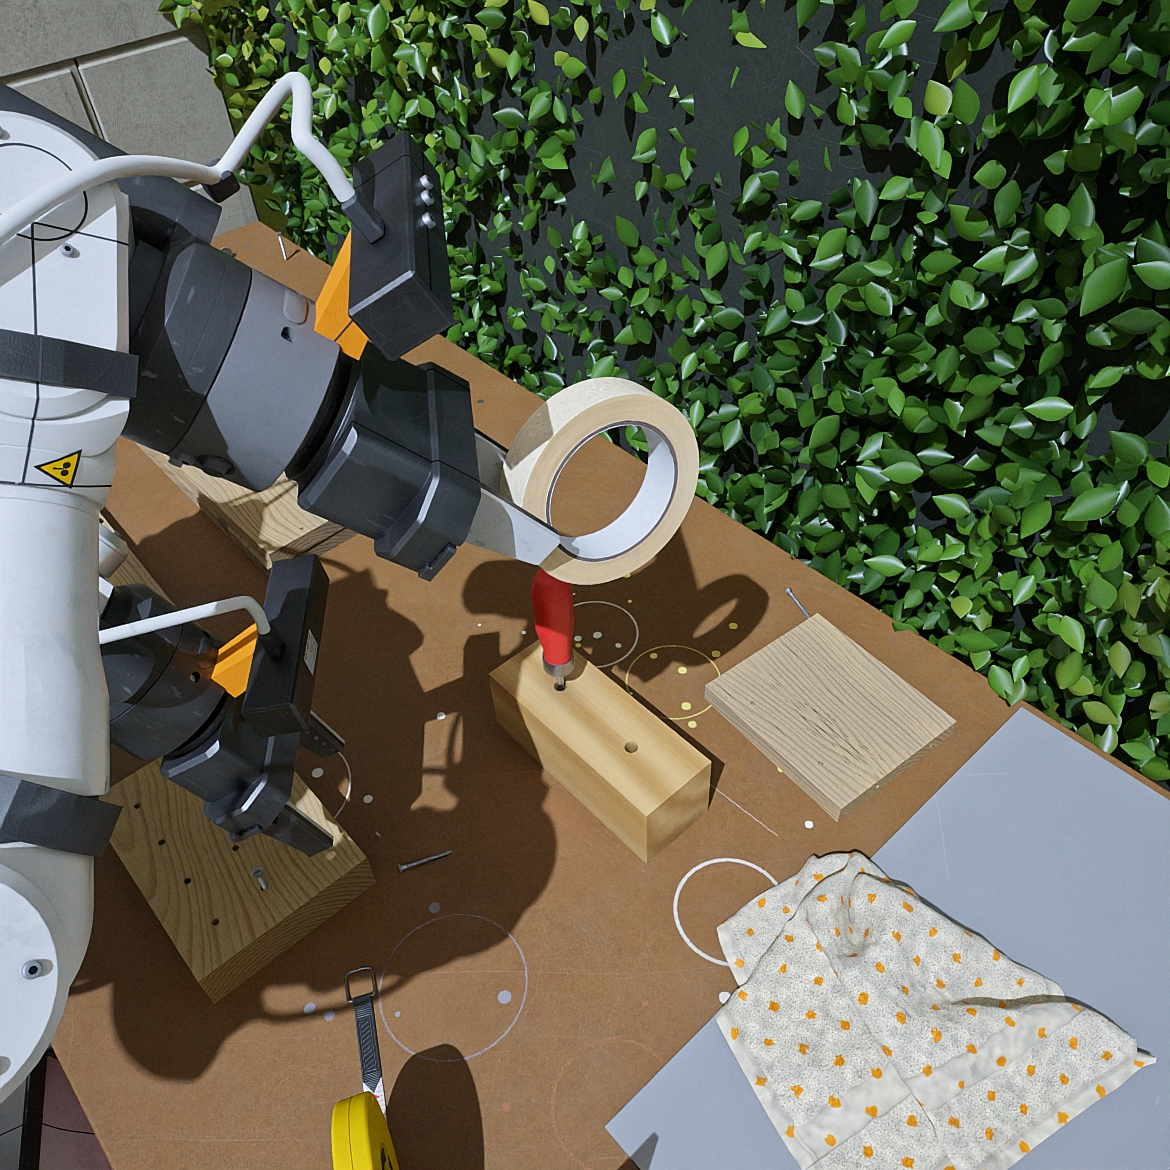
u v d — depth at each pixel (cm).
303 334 41.3
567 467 115.3
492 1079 68.4
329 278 42.3
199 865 76.8
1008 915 74.6
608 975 73.1
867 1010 64.8
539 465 49.3
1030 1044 65.5
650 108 98.2
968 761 84.3
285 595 62.1
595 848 80.5
